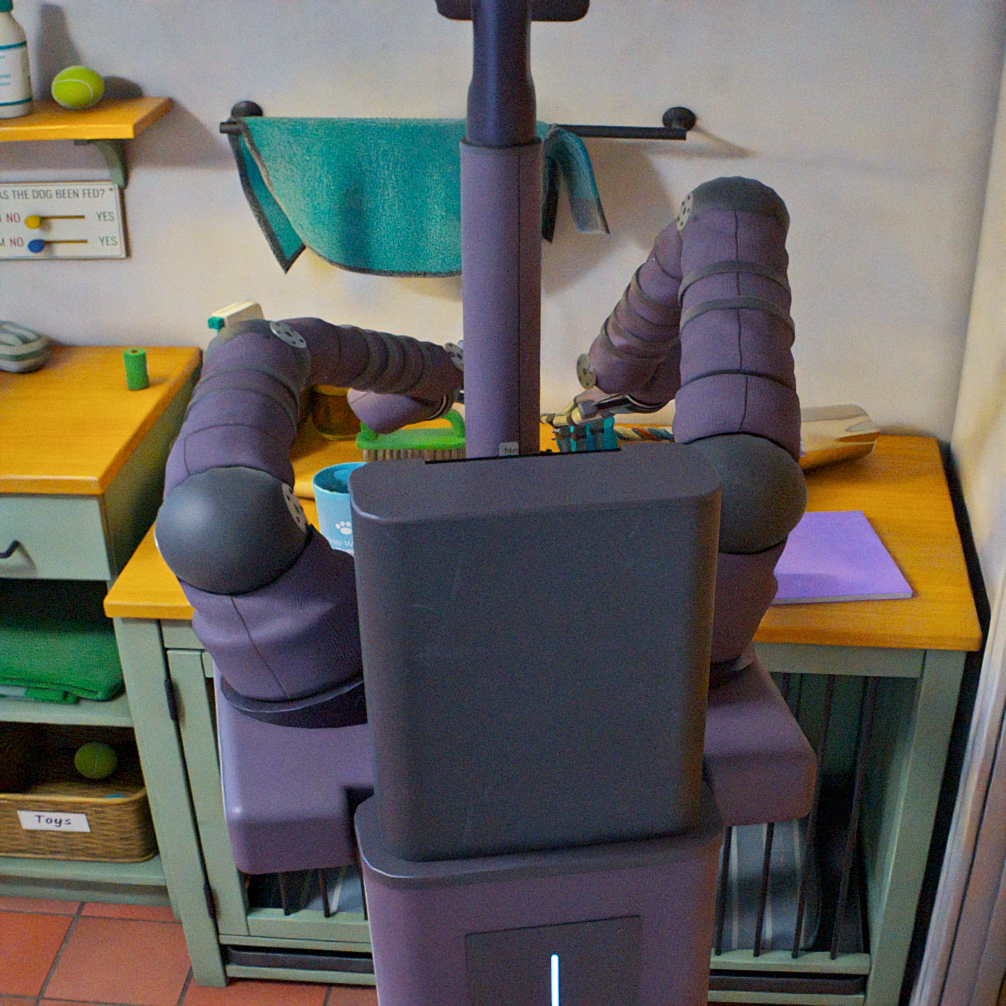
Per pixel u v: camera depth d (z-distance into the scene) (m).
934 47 2.139
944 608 2.080
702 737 1.291
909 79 2.169
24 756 2.734
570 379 2.475
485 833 1.290
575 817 1.299
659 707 1.248
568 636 1.190
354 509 1.119
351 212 2.200
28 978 2.484
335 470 2.089
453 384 1.968
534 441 1.268
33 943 2.551
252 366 1.537
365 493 1.130
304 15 2.129
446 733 1.222
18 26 2.044
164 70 2.179
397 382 1.871
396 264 2.253
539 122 2.144
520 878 1.303
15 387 2.307
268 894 2.525
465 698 1.206
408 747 1.224
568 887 1.323
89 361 2.389
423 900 1.300
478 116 1.101
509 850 1.306
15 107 2.096
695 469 1.176
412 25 2.138
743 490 1.404
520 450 1.263
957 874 2.144
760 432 1.441
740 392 1.441
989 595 2.129
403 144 2.136
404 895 1.295
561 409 2.507
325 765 1.382
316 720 1.420
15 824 2.529
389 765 1.240
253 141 2.144
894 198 2.280
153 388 2.306
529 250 1.166
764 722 1.456
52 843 2.557
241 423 1.433
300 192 2.189
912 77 2.167
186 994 2.476
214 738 2.191
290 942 2.430
